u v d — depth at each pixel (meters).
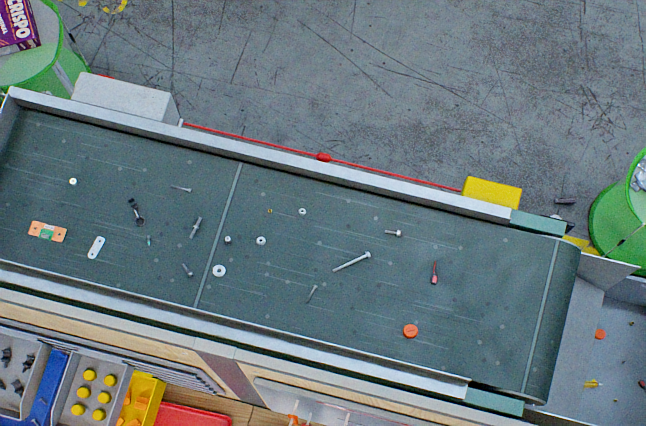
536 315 2.564
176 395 2.471
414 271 2.591
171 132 2.675
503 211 2.625
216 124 3.597
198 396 2.471
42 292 2.586
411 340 2.547
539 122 3.603
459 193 3.537
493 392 2.570
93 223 2.619
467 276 2.588
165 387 2.476
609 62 3.661
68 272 2.587
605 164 3.565
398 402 1.498
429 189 2.639
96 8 3.707
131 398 2.274
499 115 3.609
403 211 2.630
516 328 2.555
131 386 2.281
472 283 2.584
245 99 3.621
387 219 2.625
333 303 2.569
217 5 3.712
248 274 2.587
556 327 2.577
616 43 3.680
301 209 2.622
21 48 3.158
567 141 3.586
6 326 1.910
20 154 2.665
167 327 2.592
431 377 2.518
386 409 1.671
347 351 2.523
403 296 2.575
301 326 2.555
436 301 2.572
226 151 2.623
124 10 3.705
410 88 3.633
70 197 2.636
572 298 2.941
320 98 3.623
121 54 3.662
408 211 2.630
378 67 3.653
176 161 2.662
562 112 3.613
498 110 3.614
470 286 2.582
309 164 2.655
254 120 3.601
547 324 2.564
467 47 3.674
